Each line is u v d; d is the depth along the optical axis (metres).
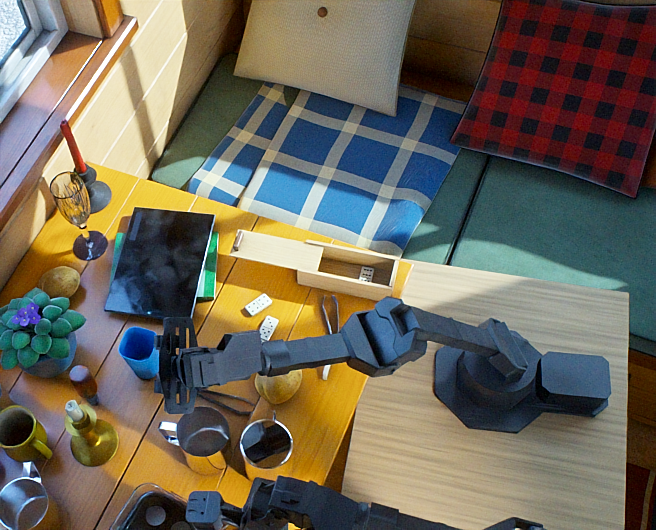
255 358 1.164
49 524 1.339
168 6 1.913
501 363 1.336
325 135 2.065
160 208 1.699
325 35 2.009
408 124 2.039
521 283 1.577
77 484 1.430
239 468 1.392
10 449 1.393
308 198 1.974
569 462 1.393
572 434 1.416
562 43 1.779
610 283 1.734
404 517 0.977
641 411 1.921
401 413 1.492
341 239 1.906
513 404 1.437
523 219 1.851
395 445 1.465
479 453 1.430
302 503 0.997
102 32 1.688
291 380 1.399
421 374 1.522
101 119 1.807
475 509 1.384
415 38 2.123
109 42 1.688
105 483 1.422
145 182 1.741
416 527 0.968
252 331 1.169
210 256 1.601
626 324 1.497
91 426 1.360
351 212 1.930
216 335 1.527
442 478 1.420
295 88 2.171
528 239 1.821
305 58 2.051
